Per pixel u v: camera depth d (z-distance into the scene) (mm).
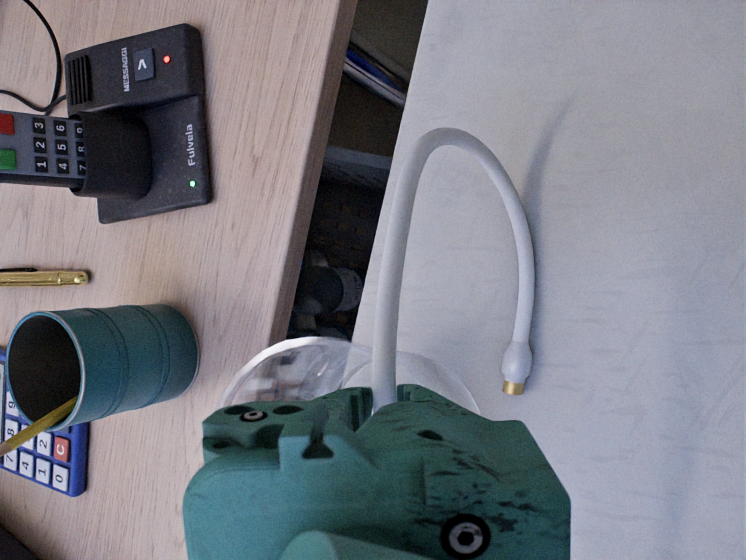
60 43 497
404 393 177
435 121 317
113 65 433
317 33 392
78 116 414
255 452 100
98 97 436
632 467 279
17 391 380
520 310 291
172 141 431
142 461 465
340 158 963
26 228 519
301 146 398
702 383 266
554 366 293
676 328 270
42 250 510
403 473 96
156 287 455
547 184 293
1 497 543
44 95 506
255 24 412
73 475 481
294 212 403
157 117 437
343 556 62
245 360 421
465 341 312
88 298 487
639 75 274
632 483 279
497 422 127
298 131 399
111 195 427
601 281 284
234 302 424
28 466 498
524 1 296
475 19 306
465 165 310
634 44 275
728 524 262
